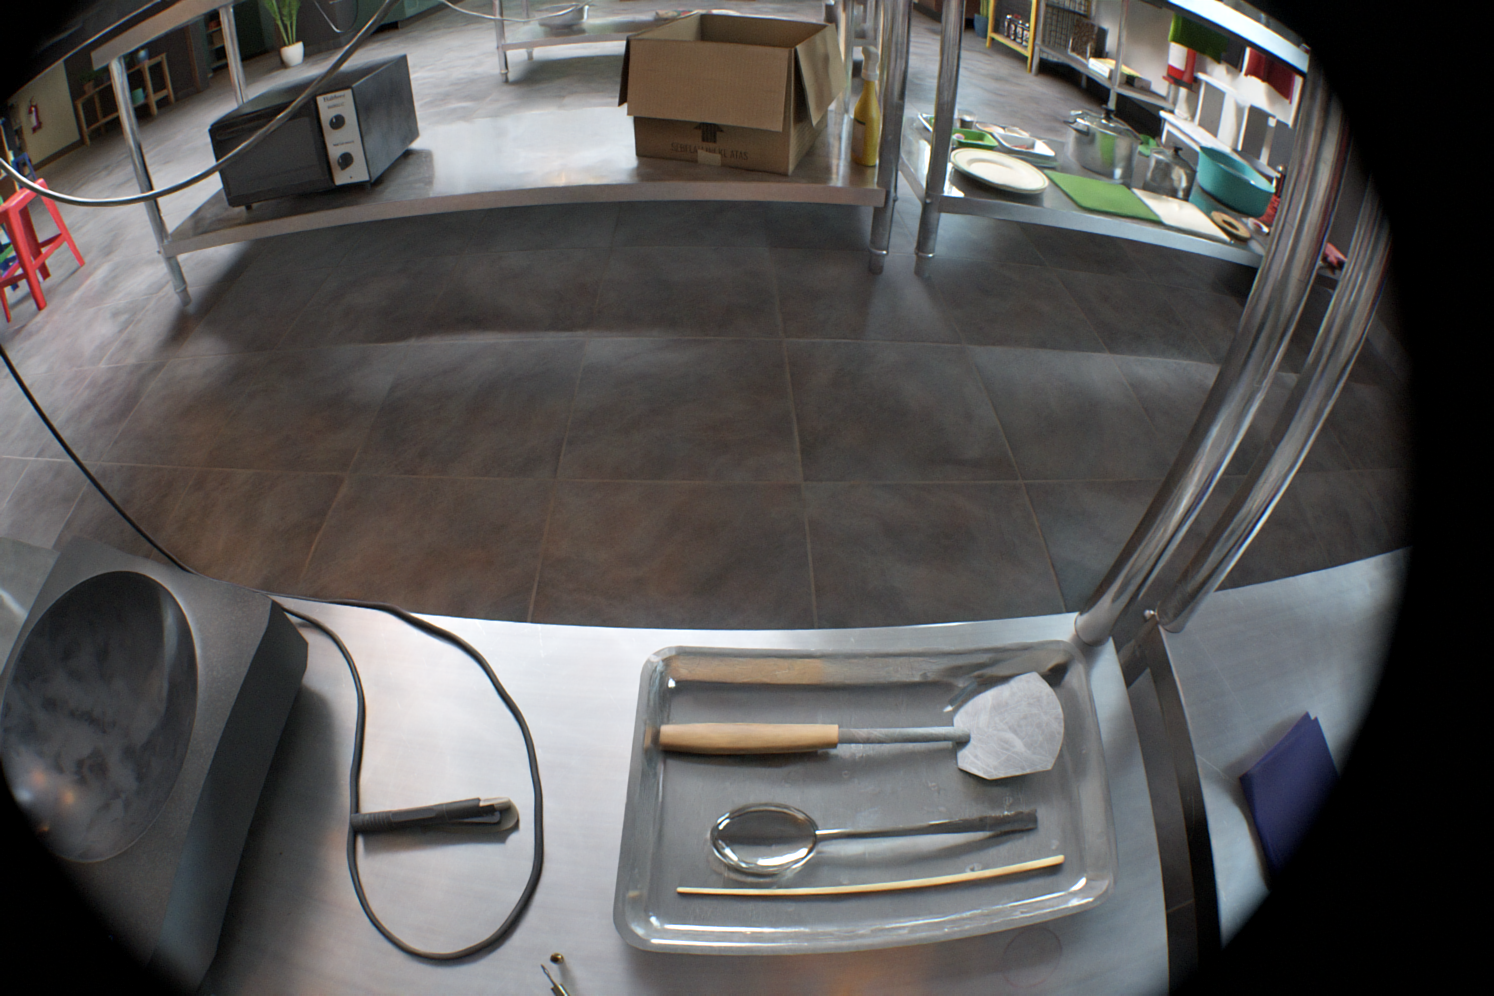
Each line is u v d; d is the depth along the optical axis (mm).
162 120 4225
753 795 466
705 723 497
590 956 373
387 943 365
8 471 1027
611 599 838
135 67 4566
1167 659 509
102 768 384
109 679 450
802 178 1270
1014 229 1573
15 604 550
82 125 4565
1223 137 2034
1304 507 849
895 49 1042
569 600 838
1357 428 994
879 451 1008
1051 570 829
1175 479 403
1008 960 335
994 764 453
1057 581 815
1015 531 883
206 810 349
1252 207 1322
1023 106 2582
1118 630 746
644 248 1476
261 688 444
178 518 935
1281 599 522
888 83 1097
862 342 1207
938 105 1114
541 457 1020
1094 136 1373
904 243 1488
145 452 1058
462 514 943
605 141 1458
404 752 491
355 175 1316
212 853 342
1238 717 438
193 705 407
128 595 485
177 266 1397
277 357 1253
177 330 1384
